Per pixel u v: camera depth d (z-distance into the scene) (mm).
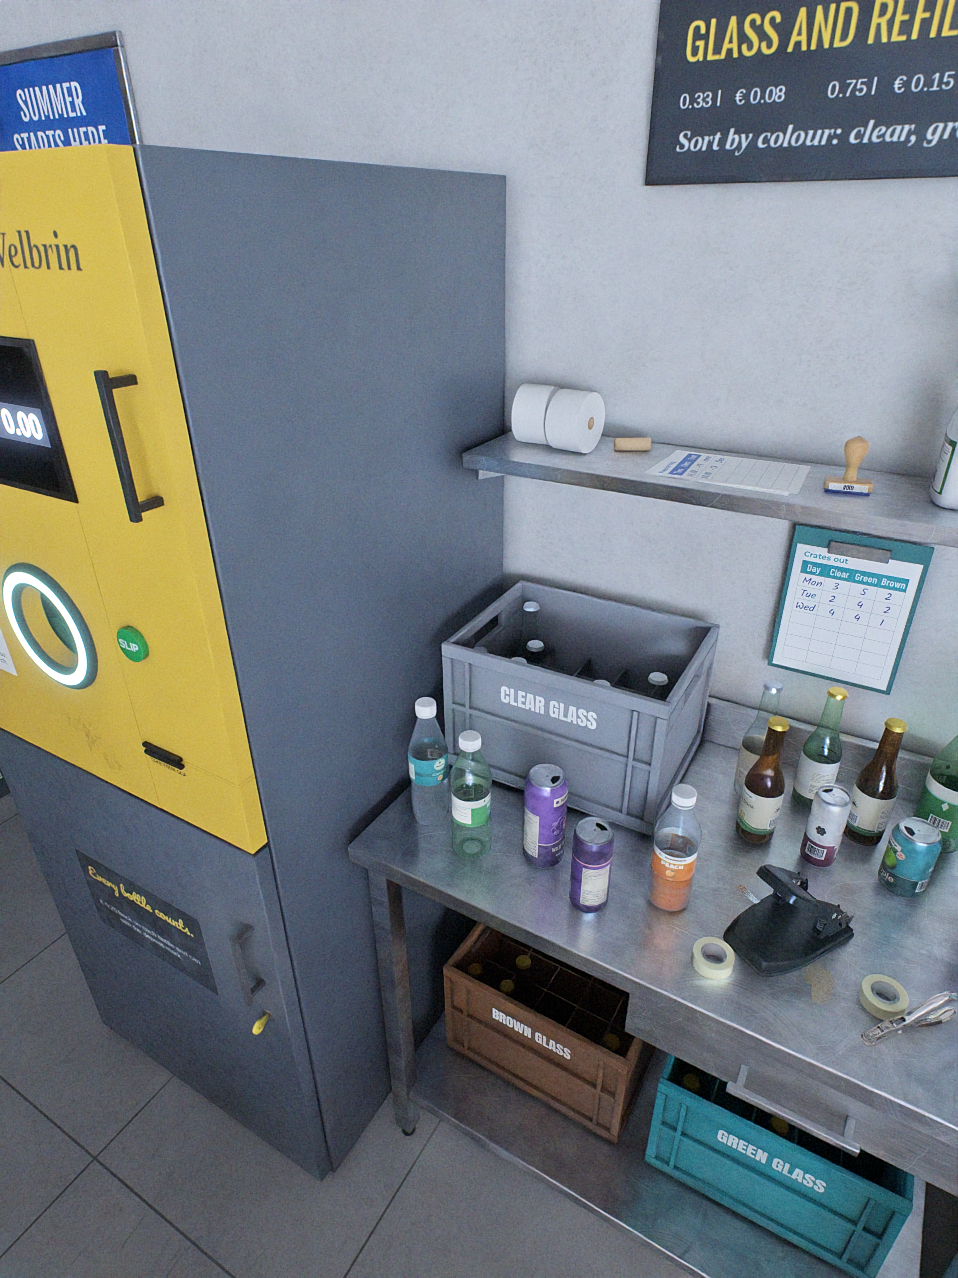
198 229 770
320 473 1015
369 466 1101
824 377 1143
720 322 1184
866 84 961
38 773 1373
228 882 1169
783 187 1068
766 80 1010
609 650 1475
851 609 1243
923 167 967
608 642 1468
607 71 1117
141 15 1476
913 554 1161
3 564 1101
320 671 1120
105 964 1642
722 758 1439
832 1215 1251
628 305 1243
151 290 744
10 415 920
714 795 1347
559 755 1281
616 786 1249
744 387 1206
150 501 830
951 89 923
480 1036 1587
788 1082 974
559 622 1505
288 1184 1582
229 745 996
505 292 1340
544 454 1243
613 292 1246
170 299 762
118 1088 1760
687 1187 1420
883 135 973
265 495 939
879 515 977
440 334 1173
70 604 1040
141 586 942
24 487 975
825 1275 1300
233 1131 1675
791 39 979
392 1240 1494
